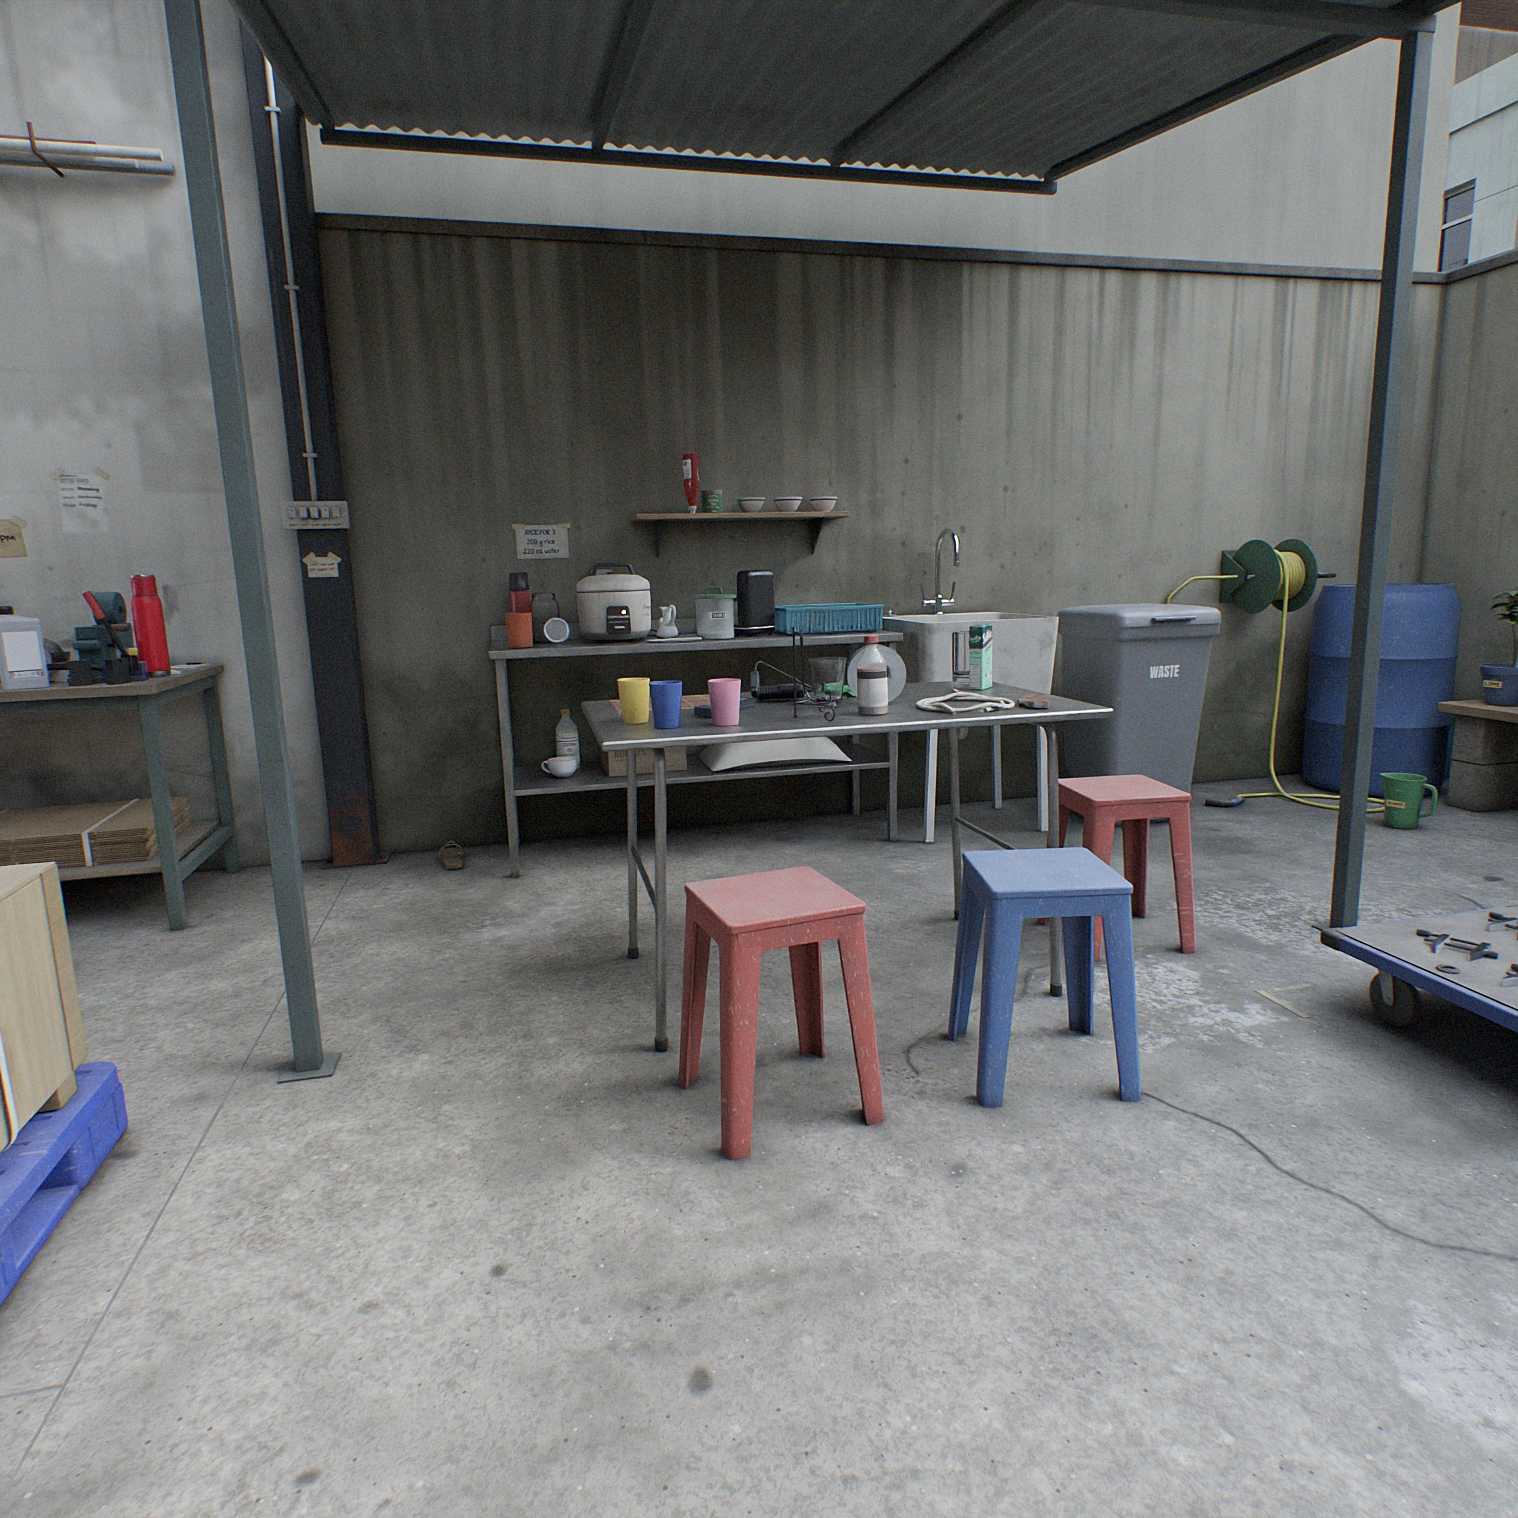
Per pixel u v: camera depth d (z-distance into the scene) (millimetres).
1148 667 3922
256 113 3324
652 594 4058
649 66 2956
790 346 4024
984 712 2347
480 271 3703
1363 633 2724
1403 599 4282
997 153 3909
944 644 3764
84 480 3509
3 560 3492
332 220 3546
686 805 4243
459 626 3897
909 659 3940
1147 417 4458
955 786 2987
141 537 3582
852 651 4255
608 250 3798
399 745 3918
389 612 3826
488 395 3781
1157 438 4487
